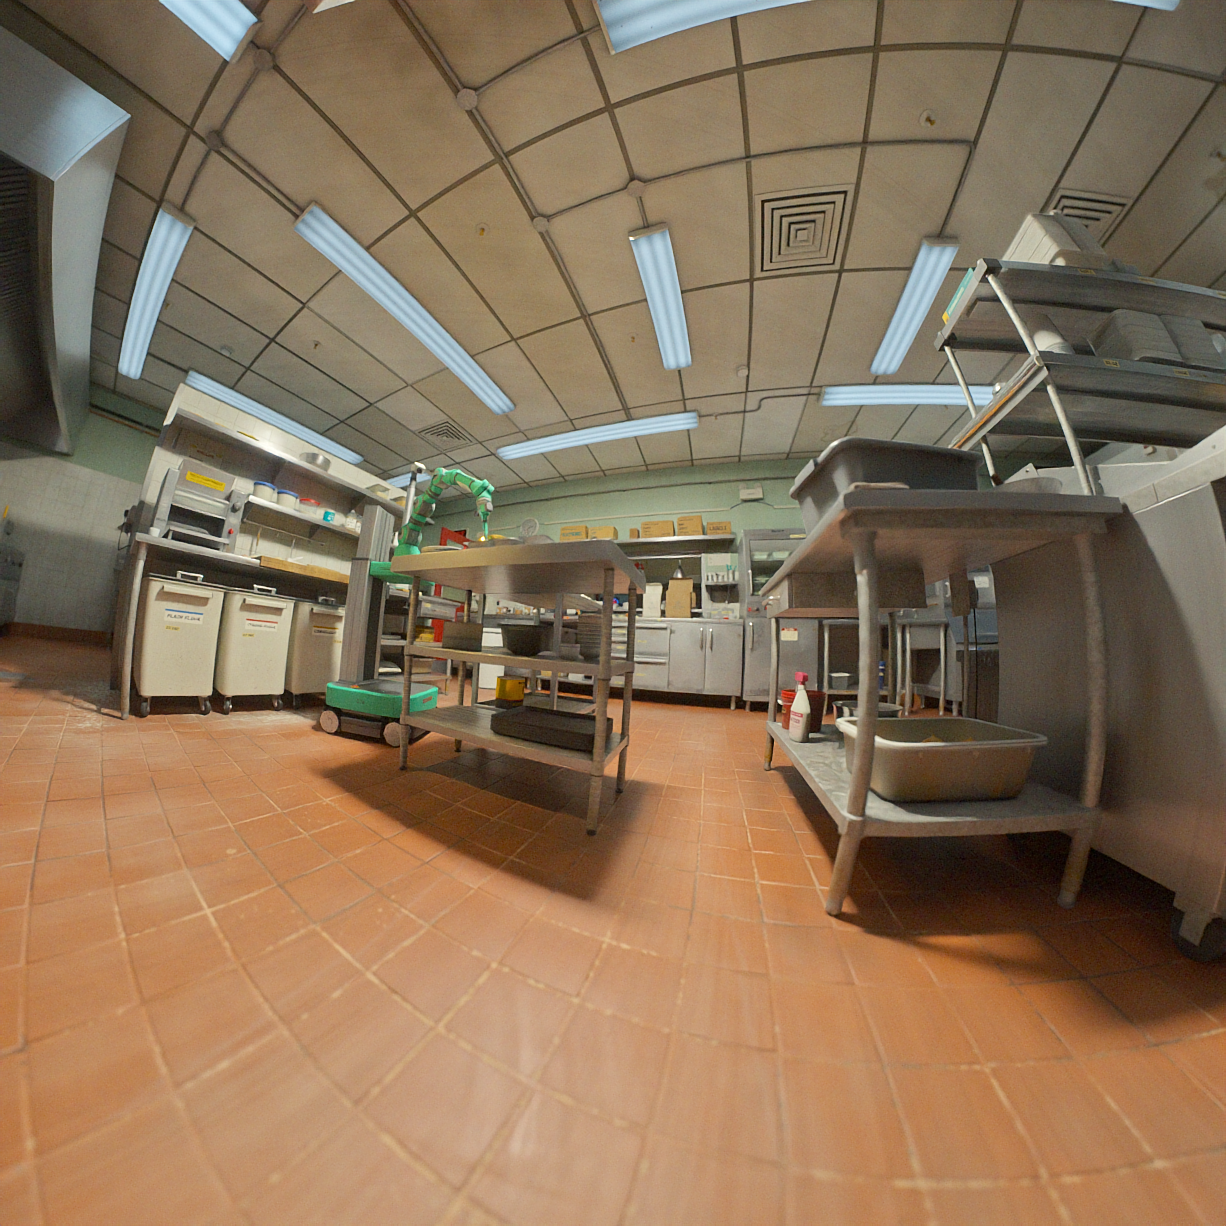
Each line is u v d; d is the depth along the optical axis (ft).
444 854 2.537
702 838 2.875
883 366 6.042
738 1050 0.809
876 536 1.904
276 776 3.316
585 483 16.002
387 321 7.309
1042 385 1.366
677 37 1.607
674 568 27.492
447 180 3.983
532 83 2.444
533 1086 0.749
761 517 12.149
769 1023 0.905
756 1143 0.400
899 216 2.855
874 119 1.700
